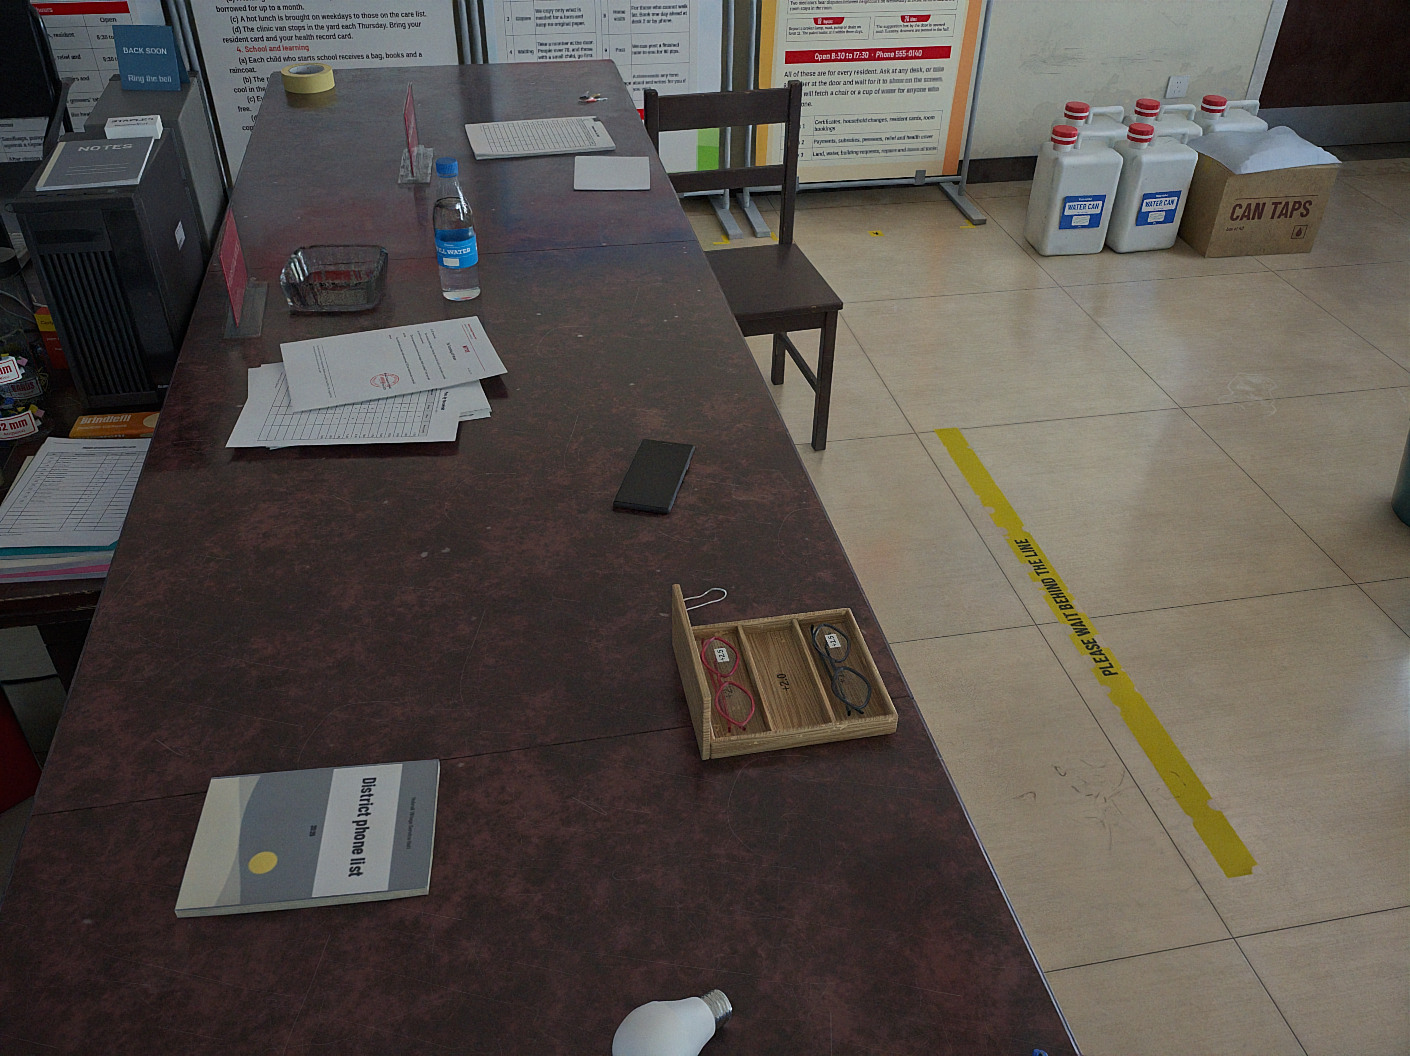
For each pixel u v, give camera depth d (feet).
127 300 5.727
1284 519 9.651
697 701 3.691
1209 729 7.745
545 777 3.669
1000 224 14.502
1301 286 13.241
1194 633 8.503
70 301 5.642
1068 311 12.622
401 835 3.430
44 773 3.658
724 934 3.235
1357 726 7.794
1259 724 7.791
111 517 5.150
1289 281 13.341
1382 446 10.578
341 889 3.279
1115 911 6.610
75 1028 2.980
